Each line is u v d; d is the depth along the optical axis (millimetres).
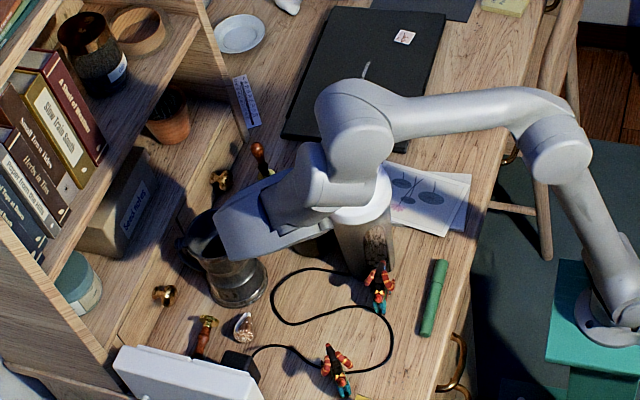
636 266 1180
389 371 1260
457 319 1521
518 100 887
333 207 954
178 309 1380
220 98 1477
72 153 1131
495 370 2034
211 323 1336
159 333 1361
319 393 1259
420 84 1545
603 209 1057
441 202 1404
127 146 1210
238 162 1536
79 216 1141
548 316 2091
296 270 1386
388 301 1327
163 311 1383
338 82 866
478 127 886
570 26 1709
